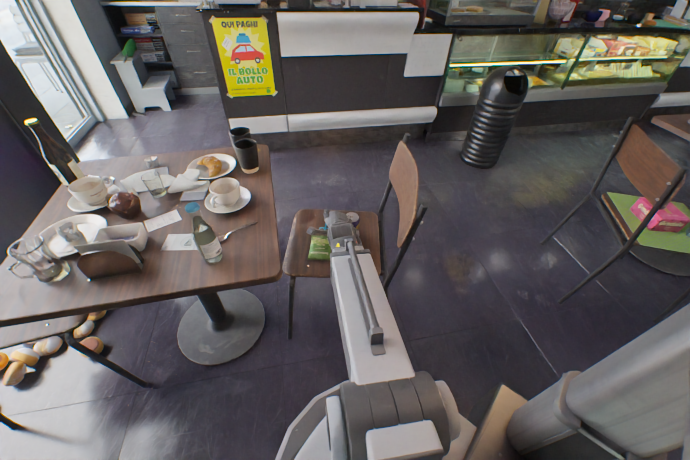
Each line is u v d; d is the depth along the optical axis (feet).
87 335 4.608
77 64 8.854
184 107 10.865
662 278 5.684
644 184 3.962
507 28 7.263
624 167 4.384
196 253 2.629
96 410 3.883
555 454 1.460
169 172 3.519
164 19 9.881
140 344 4.527
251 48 6.646
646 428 1.084
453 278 5.577
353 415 1.274
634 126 4.321
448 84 8.186
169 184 3.328
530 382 4.264
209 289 2.404
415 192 2.983
